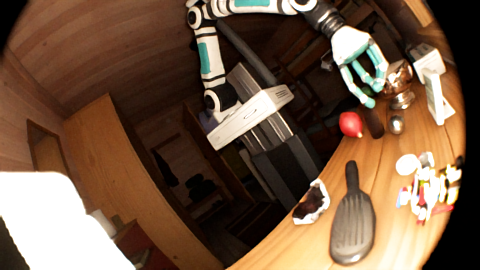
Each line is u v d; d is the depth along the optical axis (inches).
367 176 7.74
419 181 3.13
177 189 110.77
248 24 81.62
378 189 5.99
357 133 12.75
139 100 88.49
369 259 2.98
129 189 42.59
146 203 43.13
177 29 56.76
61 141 33.84
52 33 18.11
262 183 77.32
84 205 30.73
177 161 117.08
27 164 13.61
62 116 39.93
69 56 30.02
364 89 18.56
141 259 26.29
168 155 116.16
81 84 44.19
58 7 13.49
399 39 24.45
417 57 6.75
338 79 90.16
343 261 3.68
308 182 26.14
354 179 7.92
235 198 118.65
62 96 39.30
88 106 43.95
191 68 95.17
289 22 94.43
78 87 43.91
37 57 18.27
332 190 9.68
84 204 31.03
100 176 40.11
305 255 6.00
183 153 120.37
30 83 19.36
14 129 11.06
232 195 123.98
